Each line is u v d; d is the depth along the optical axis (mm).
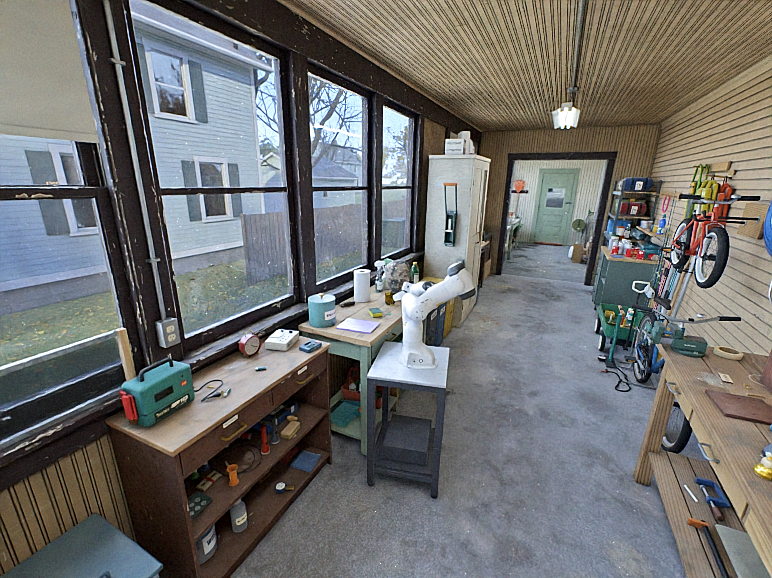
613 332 3693
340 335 2151
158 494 1364
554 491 2106
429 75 3170
